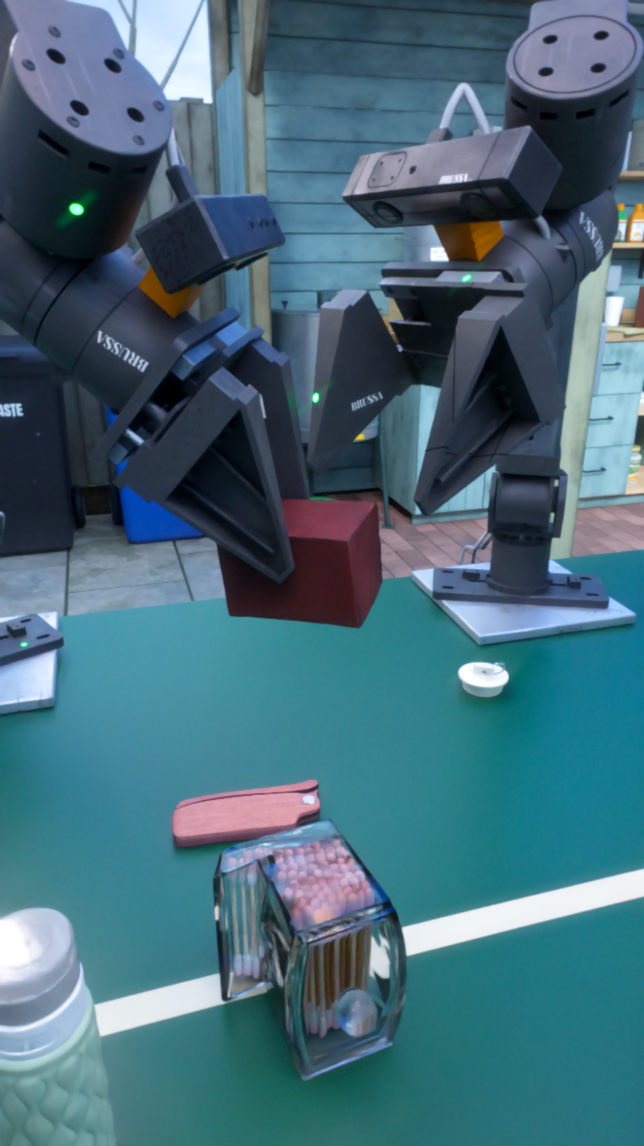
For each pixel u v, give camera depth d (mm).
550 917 470
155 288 361
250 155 2810
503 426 406
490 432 397
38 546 3393
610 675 738
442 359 451
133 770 604
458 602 863
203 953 447
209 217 299
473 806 564
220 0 3171
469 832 538
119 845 528
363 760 615
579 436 1733
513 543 848
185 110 3398
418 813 557
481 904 479
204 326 364
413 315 465
